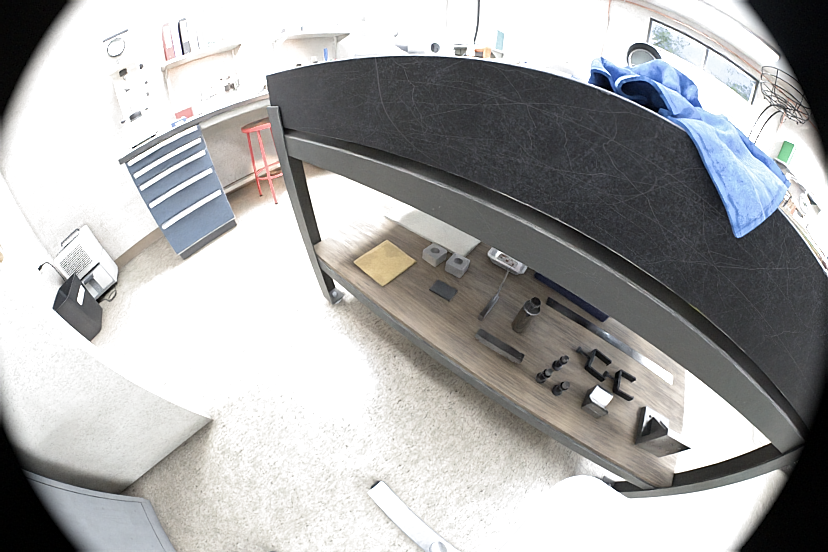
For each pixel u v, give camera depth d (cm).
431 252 84.0
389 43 33.2
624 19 114.1
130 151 69.5
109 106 64.5
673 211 14.3
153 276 120.2
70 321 58.8
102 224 97.8
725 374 12.8
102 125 66.9
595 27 146.0
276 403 79.4
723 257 11.3
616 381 52.2
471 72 20.7
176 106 108.2
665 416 41.9
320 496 57.7
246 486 55.0
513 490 59.1
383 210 108.0
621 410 47.1
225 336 97.0
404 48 38.2
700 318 17.0
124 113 65.8
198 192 118.4
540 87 17.4
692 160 10.7
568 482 6.4
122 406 34.5
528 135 21.3
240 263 130.7
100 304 96.8
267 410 77.0
